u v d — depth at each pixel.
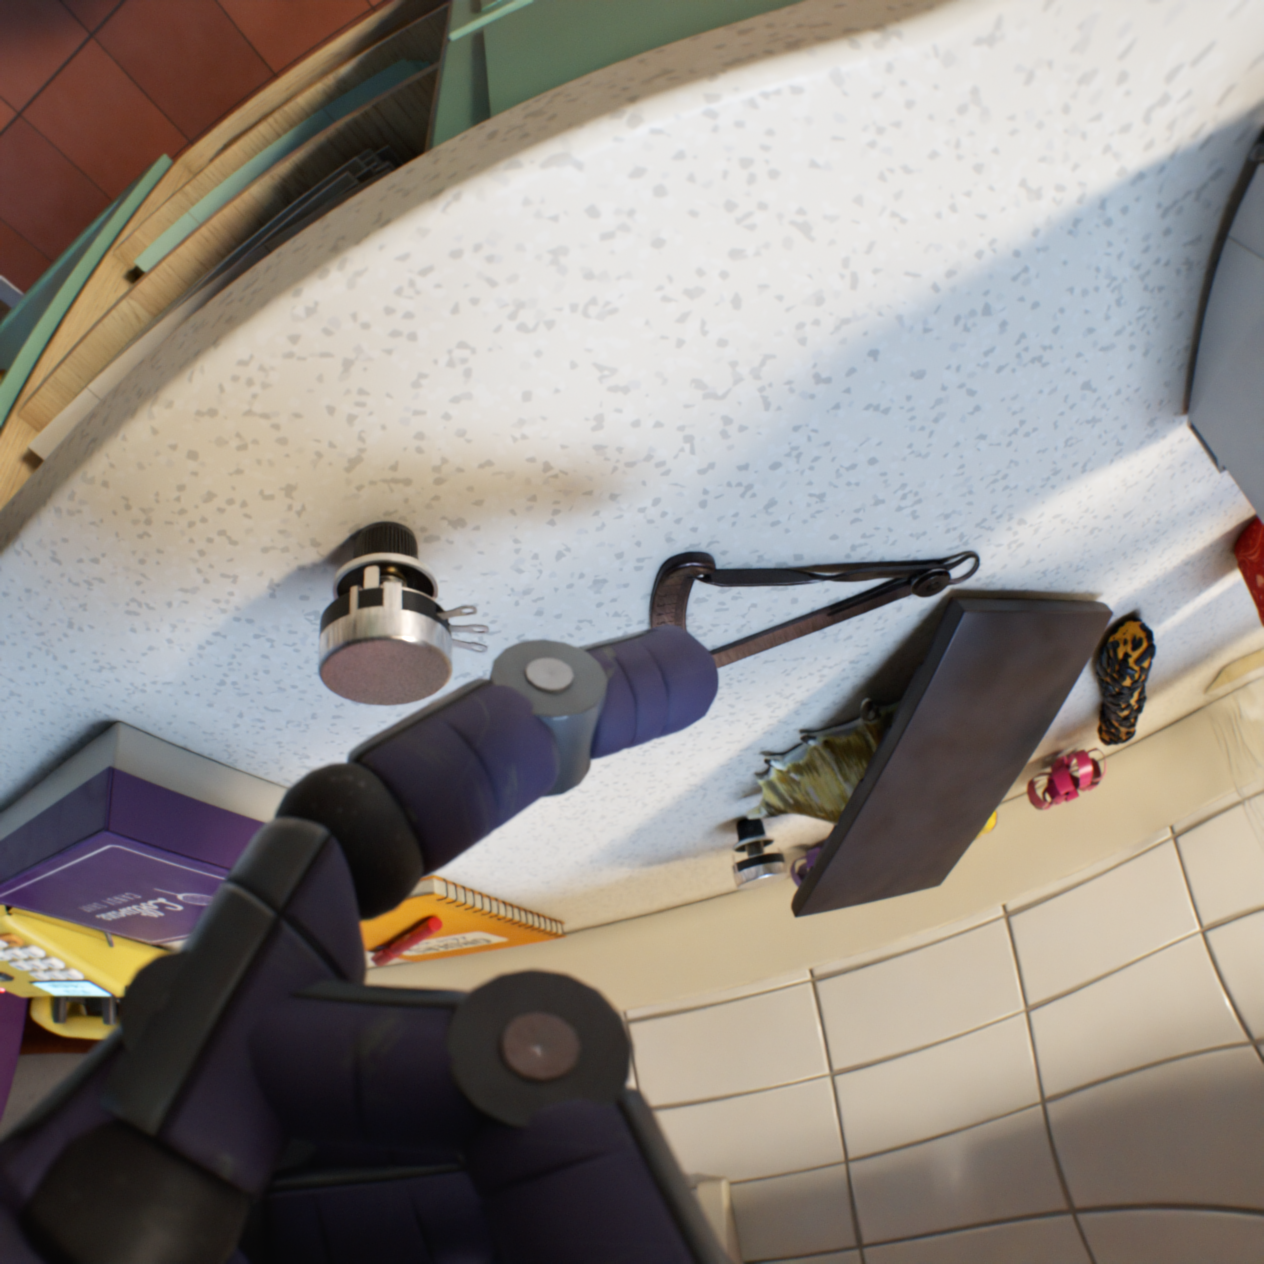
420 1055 0.072
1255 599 0.234
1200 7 0.085
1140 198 0.110
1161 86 0.092
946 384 0.157
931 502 0.194
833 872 0.313
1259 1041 0.359
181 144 0.731
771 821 0.422
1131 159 0.103
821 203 0.115
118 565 0.161
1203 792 0.433
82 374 0.407
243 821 0.254
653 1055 0.549
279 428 0.140
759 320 0.137
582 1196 0.061
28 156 0.686
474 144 0.115
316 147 0.329
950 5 0.083
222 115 0.715
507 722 0.116
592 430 0.156
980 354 0.149
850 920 0.527
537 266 0.121
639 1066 0.549
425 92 0.316
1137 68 0.090
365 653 0.147
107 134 0.688
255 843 0.091
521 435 0.154
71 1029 0.506
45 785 0.247
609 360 0.141
